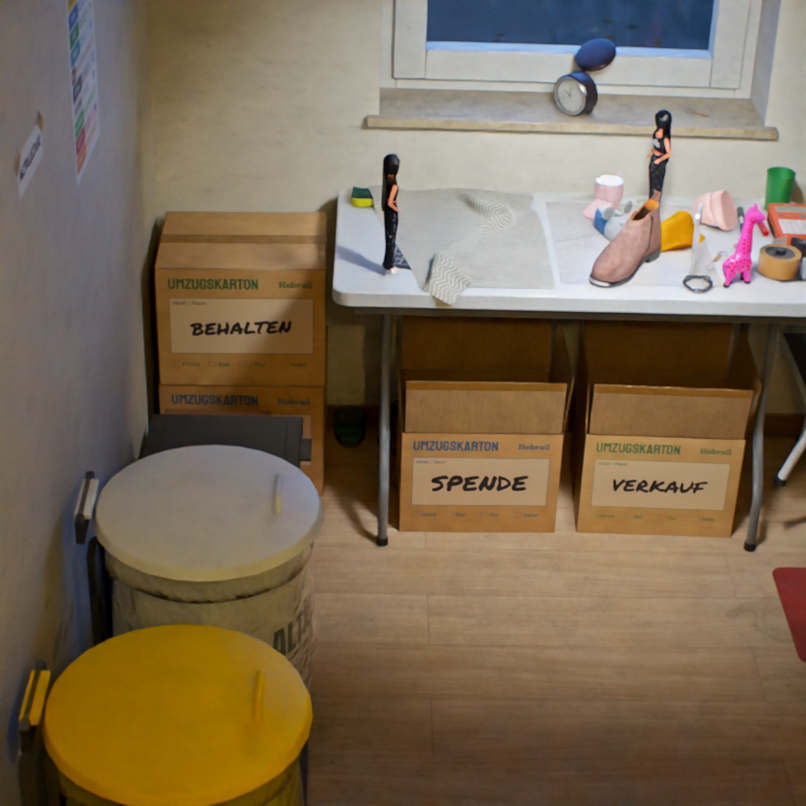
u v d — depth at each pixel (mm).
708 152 4407
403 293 3887
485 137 4381
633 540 4353
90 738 2551
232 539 3008
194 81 4293
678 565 4264
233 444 3903
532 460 4258
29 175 2769
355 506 4450
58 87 3009
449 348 4463
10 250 2639
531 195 4378
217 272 4151
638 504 4328
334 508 4439
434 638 3985
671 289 3943
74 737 2555
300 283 4174
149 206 4324
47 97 2908
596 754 3653
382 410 4217
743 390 4124
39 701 2609
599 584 4186
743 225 3911
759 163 4424
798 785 3581
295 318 4223
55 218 3018
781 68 4291
